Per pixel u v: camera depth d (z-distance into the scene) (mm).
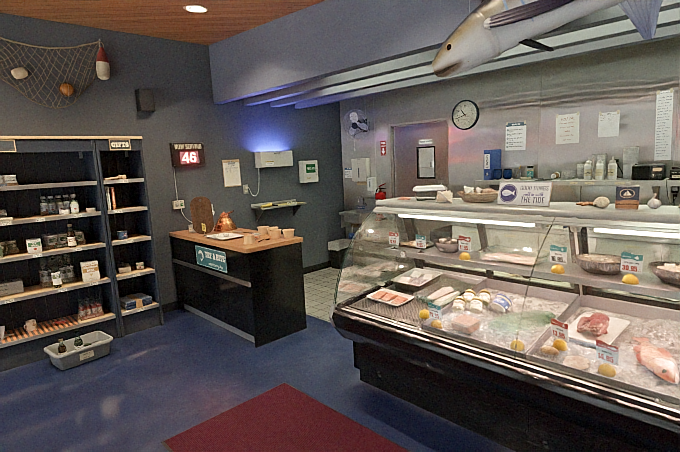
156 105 4598
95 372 3488
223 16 3882
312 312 4631
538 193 2365
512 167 4682
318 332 4084
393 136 5855
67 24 3987
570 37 2986
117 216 4409
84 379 3379
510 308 2561
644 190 3851
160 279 4782
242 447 2464
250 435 2570
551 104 4304
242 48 4459
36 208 3928
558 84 4231
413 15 2941
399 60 3558
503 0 2235
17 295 3656
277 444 2476
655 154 3754
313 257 6317
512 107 4587
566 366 1944
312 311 4662
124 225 4463
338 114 6426
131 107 4428
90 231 4250
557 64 4211
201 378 3305
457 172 5172
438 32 2825
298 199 6035
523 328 2391
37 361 3746
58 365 3552
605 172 3906
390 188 5956
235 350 3775
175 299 4920
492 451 2341
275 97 4832
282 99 5386
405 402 2848
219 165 5161
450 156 5209
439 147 5351
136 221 4542
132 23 4036
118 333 4166
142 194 4303
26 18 3775
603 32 2843
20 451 2534
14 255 3637
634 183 3543
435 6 2813
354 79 3961
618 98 3891
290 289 4017
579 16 2065
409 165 5721
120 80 4335
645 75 3725
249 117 5389
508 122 4641
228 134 5209
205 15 3843
